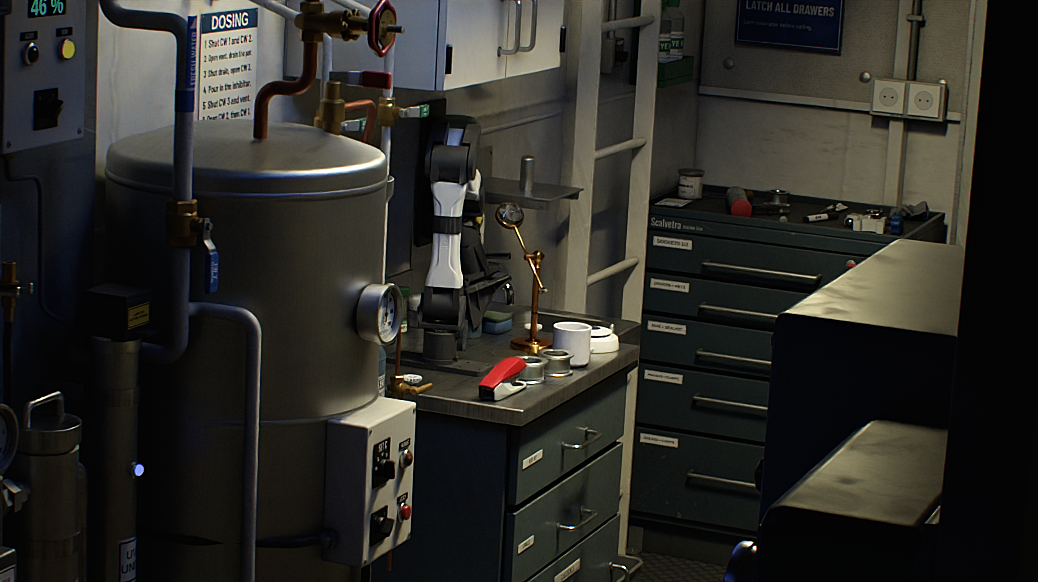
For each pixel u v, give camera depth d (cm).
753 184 620.7
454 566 398.5
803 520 94.2
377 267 334.9
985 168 86.4
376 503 332.7
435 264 410.8
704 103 622.2
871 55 598.3
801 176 614.9
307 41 319.3
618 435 440.1
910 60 587.7
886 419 110.0
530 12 417.2
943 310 124.4
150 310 311.9
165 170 317.7
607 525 441.0
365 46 390.0
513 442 391.4
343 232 324.5
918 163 601.4
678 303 578.6
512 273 510.5
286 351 322.7
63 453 295.0
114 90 347.4
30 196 306.0
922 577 90.4
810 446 121.8
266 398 323.1
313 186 319.3
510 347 432.8
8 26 279.3
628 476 548.1
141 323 310.1
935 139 598.4
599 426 428.9
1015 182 86.0
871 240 555.4
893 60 596.2
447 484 396.2
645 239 535.8
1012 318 86.9
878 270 135.0
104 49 343.2
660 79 563.2
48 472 294.1
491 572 395.8
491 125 488.1
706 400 575.7
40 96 287.5
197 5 367.1
